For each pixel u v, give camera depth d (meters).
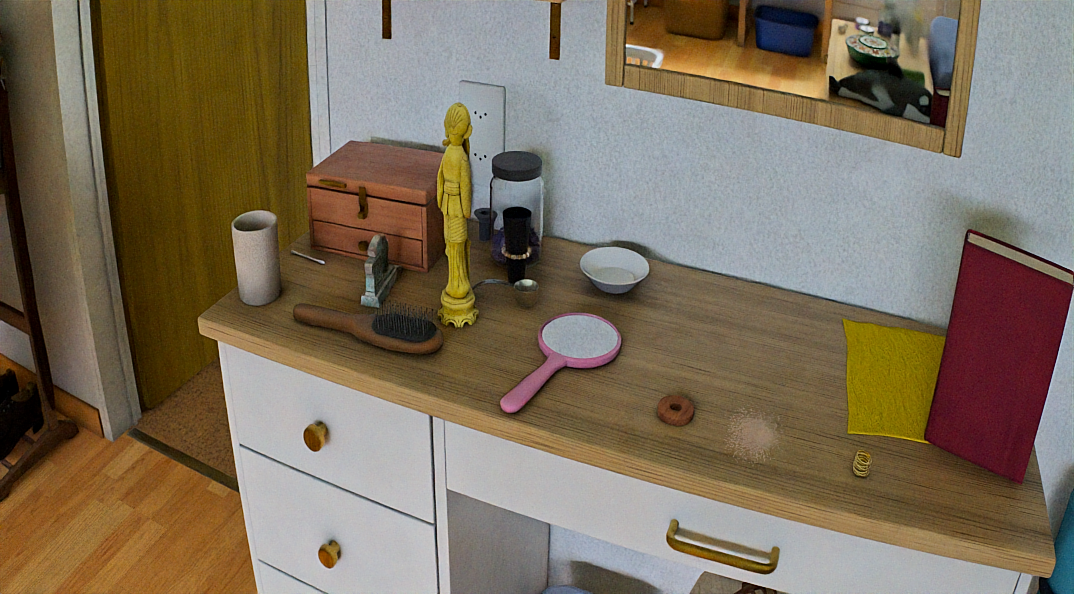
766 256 1.305
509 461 1.044
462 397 1.035
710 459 0.947
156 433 2.246
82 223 1.987
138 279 2.209
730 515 0.947
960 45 1.028
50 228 2.026
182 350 2.420
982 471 0.915
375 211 1.291
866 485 0.904
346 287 1.254
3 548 1.782
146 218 2.203
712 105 1.264
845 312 1.235
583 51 1.317
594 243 1.415
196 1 2.230
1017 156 1.094
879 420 1.005
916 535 0.839
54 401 2.085
